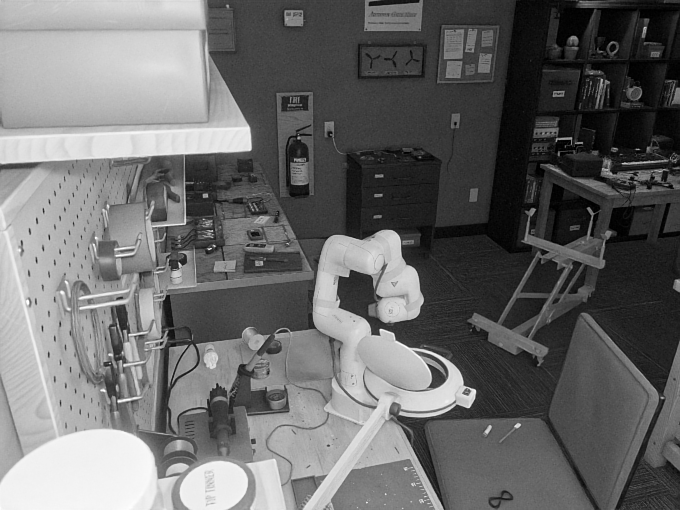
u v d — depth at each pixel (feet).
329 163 13.727
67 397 1.682
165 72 1.305
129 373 2.524
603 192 11.435
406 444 4.711
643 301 12.182
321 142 13.463
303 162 12.938
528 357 10.187
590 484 5.375
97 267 2.339
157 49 1.282
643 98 14.219
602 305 11.998
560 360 10.110
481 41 13.432
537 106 13.035
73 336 1.826
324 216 14.260
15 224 1.364
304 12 12.197
